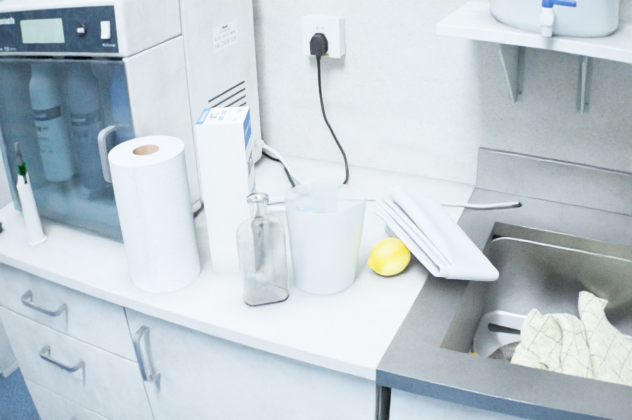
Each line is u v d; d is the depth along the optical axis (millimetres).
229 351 1065
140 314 1127
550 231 1198
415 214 1114
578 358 999
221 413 1160
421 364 896
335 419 1032
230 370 1088
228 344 1058
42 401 1500
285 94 1490
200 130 998
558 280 1235
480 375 866
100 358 1261
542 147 1282
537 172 1292
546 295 1262
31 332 1354
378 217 1274
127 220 1021
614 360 1032
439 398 870
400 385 889
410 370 886
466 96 1307
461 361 895
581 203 1276
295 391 1041
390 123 1411
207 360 1102
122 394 1288
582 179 1253
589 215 1246
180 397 1194
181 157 1011
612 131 1197
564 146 1259
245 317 1009
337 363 921
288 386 1043
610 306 1206
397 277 1090
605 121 1195
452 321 984
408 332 961
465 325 1124
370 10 1310
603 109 1186
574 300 1238
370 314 1005
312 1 1355
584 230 1195
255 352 1038
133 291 1078
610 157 1222
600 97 1178
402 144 1421
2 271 1296
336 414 1026
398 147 1429
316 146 1518
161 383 1200
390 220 1132
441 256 1026
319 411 1040
